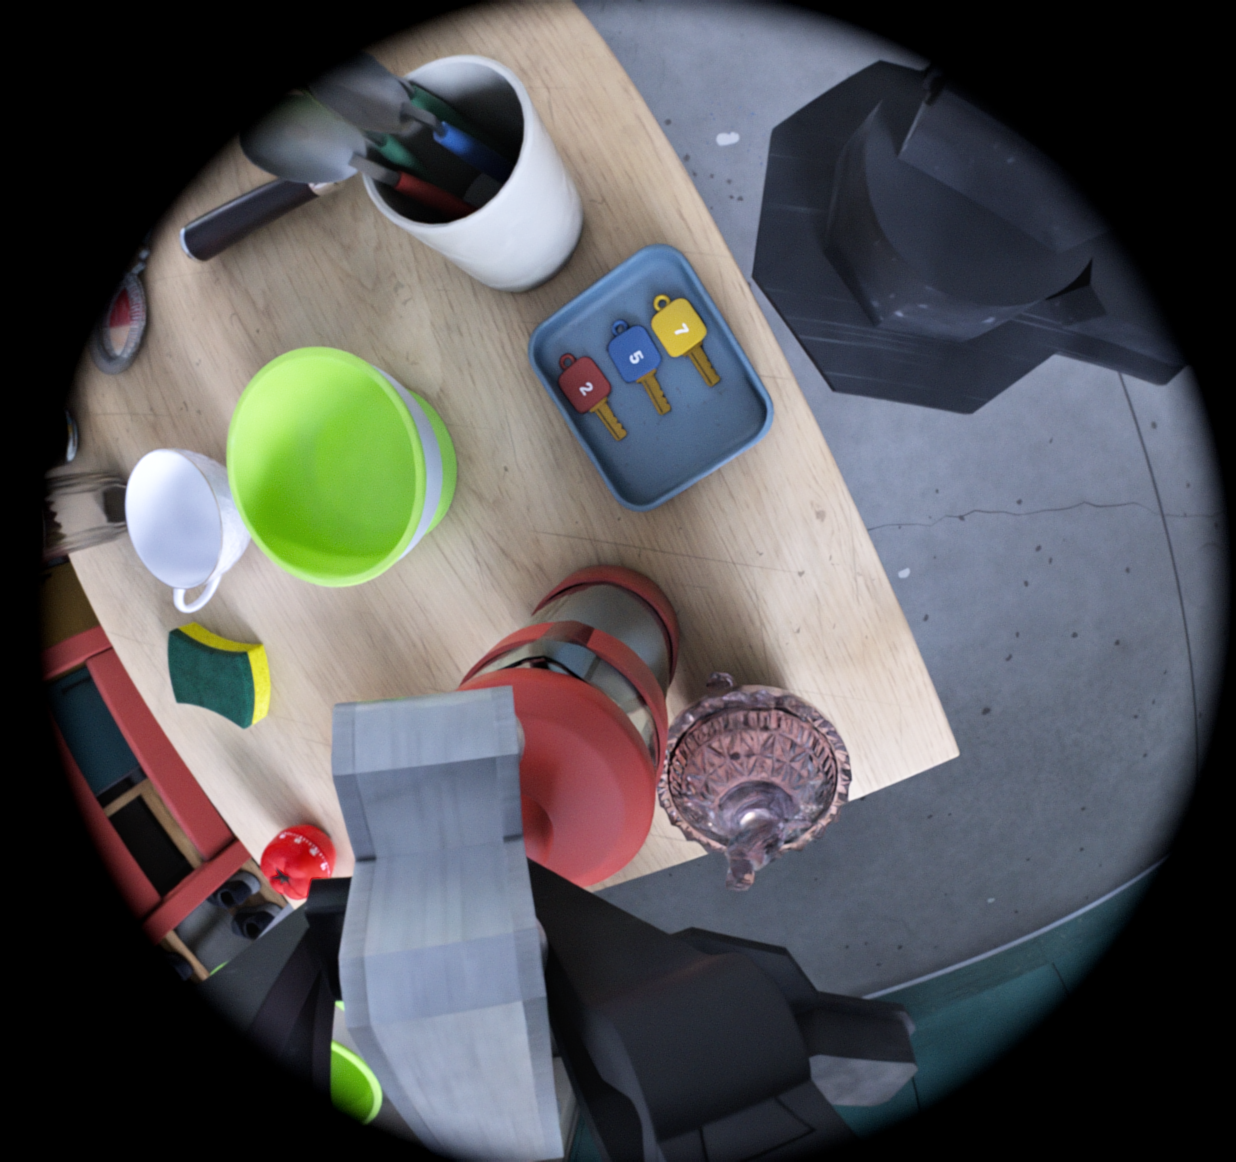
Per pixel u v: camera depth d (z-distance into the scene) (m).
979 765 1.134
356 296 0.332
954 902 1.236
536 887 0.096
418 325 0.333
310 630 0.403
